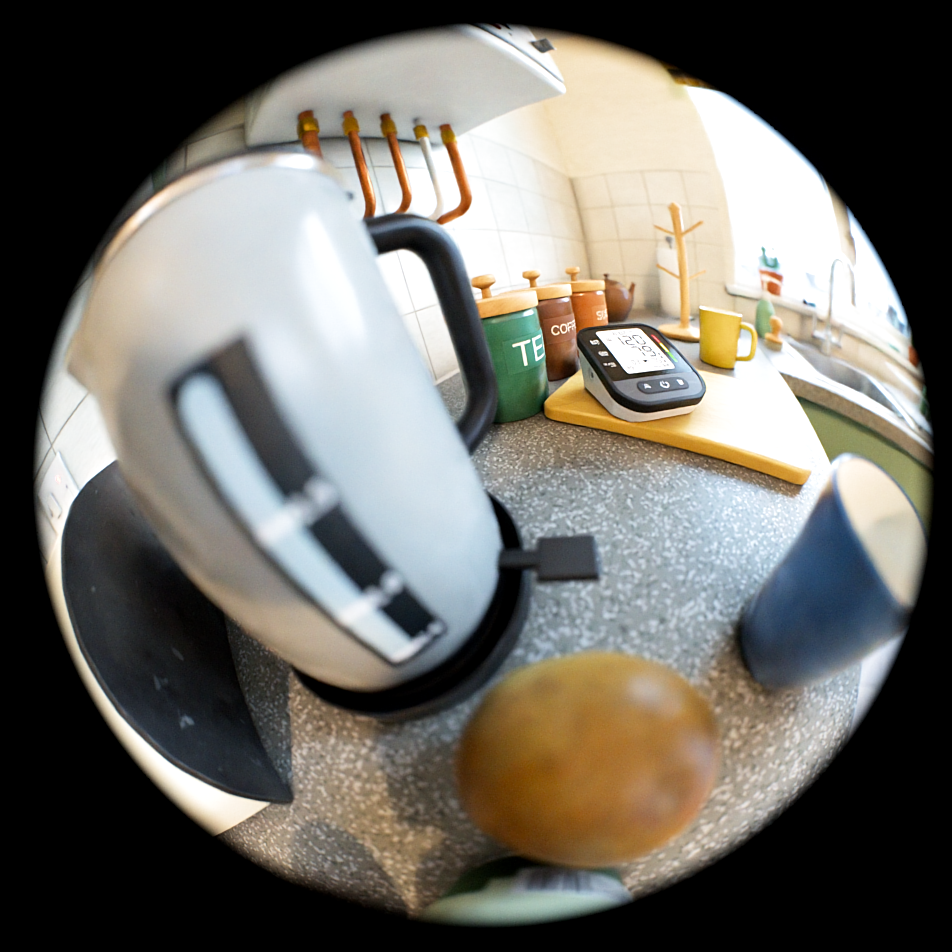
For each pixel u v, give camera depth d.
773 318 0.346
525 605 0.132
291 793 0.053
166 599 0.094
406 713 0.090
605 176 0.538
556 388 0.360
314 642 0.066
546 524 0.188
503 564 0.125
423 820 0.054
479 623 0.111
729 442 0.175
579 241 0.762
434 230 0.108
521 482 0.228
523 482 0.228
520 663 0.120
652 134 0.285
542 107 0.360
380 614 0.073
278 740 0.083
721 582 0.115
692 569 0.129
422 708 0.091
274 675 0.122
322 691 0.100
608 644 0.115
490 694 0.071
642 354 0.236
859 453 0.194
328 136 0.135
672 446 0.216
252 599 0.053
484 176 0.381
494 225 0.462
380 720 0.102
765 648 0.061
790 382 0.283
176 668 0.061
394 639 0.079
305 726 0.095
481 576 0.110
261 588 0.052
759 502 0.142
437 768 0.079
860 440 0.184
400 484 0.073
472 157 0.335
